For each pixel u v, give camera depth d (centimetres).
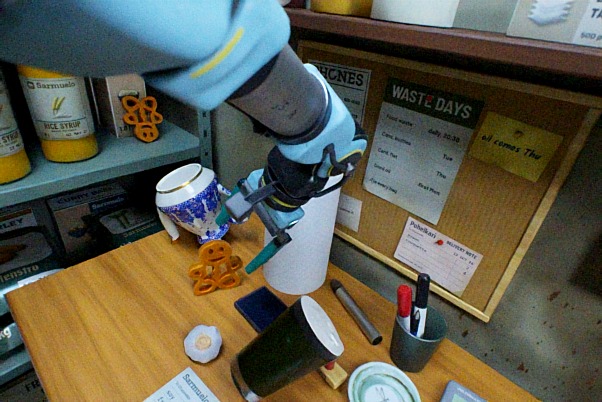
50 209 99.3
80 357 47.5
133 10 8.5
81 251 104.7
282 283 60.6
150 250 68.1
